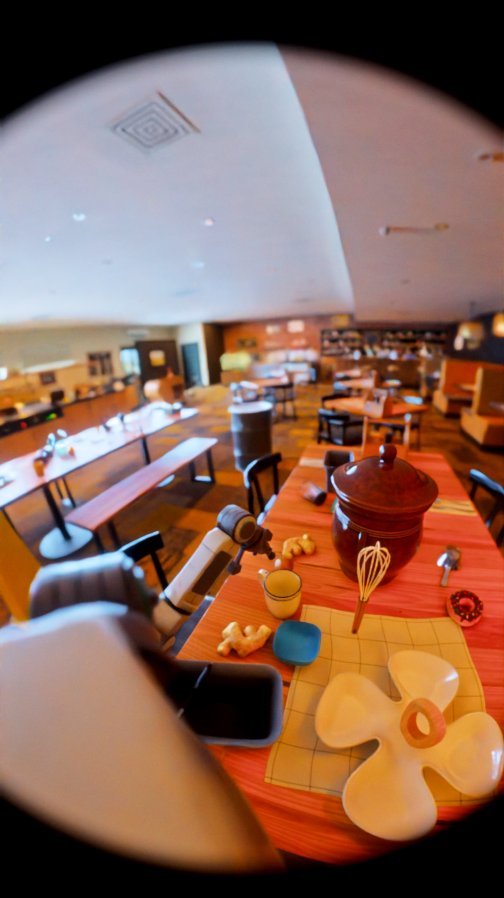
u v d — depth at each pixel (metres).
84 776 0.052
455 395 4.877
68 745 0.061
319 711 0.358
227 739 0.276
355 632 0.530
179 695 0.397
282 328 11.662
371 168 1.128
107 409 5.059
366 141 0.894
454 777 0.217
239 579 0.735
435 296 4.624
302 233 2.937
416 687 0.386
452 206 1.373
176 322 10.432
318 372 11.858
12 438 3.359
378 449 1.382
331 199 1.556
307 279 5.289
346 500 0.585
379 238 2.212
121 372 9.410
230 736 0.355
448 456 3.093
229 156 1.419
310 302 8.112
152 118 1.004
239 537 0.526
